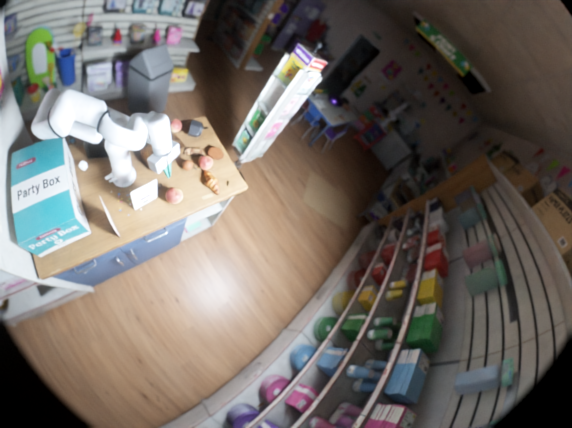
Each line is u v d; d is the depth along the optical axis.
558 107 0.569
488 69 1.585
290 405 0.612
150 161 0.589
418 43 3.941
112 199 0.663
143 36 1.612
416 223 2.112
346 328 1.108
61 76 1.110
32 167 0.332
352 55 8.324
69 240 0.434
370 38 4.694
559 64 0.350
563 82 0.387
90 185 0.617
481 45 1.335
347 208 3.058
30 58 0.642
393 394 0.434
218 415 0.563
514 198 0.977
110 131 0.415
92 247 0.508
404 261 1.586
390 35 4.323
